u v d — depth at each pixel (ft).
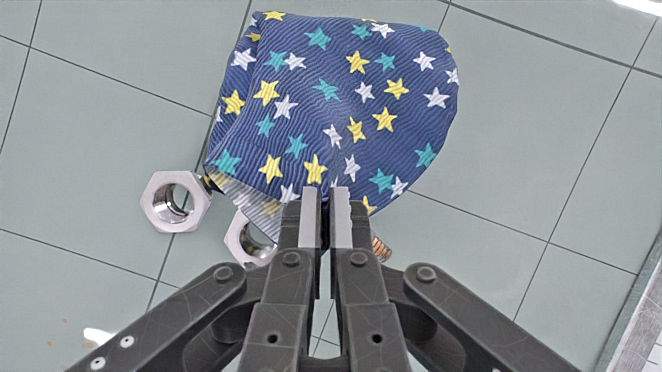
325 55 0.656
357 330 0.324
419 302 0.381
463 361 0.398
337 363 0.327
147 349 0.329
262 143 0.583
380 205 0.608
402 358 0.305
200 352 0.401
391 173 0.624
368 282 0.388
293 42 0.652
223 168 0.589
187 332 0.346
